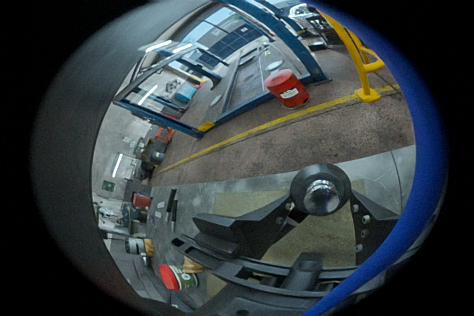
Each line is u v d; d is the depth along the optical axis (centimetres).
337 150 88.9
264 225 7.3
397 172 7.6
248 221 6.2
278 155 130.3
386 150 56.3
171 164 388.3
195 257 5.6
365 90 67.2
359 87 80.1
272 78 105.7
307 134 115.0
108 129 378.6
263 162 140.3
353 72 85.2
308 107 123.9
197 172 236.3
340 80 99.2
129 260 43.6
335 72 105.6
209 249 5.9
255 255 6.6
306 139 114.0
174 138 517.9
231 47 698.9
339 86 99.5
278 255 13.6
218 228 5.6
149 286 23.3
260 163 142.7
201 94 570.9
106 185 337.4
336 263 7.8
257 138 162.0
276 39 326.3
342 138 88.3
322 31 76.3
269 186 20.6
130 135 458.9
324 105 109.7
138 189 438.0
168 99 578.7
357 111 81.3
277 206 8.6
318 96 118.0
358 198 6.3
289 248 13.3
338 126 93.6
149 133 530.5
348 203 11.3
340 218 11.1
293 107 128.7
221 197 27.2
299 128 123.9
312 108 119.7
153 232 54.6
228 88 288.3
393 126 52.2
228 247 5.3
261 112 177.9
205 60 840.5
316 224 12.9
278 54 196.1
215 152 218.9
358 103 81.0
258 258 6.8
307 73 120.0
